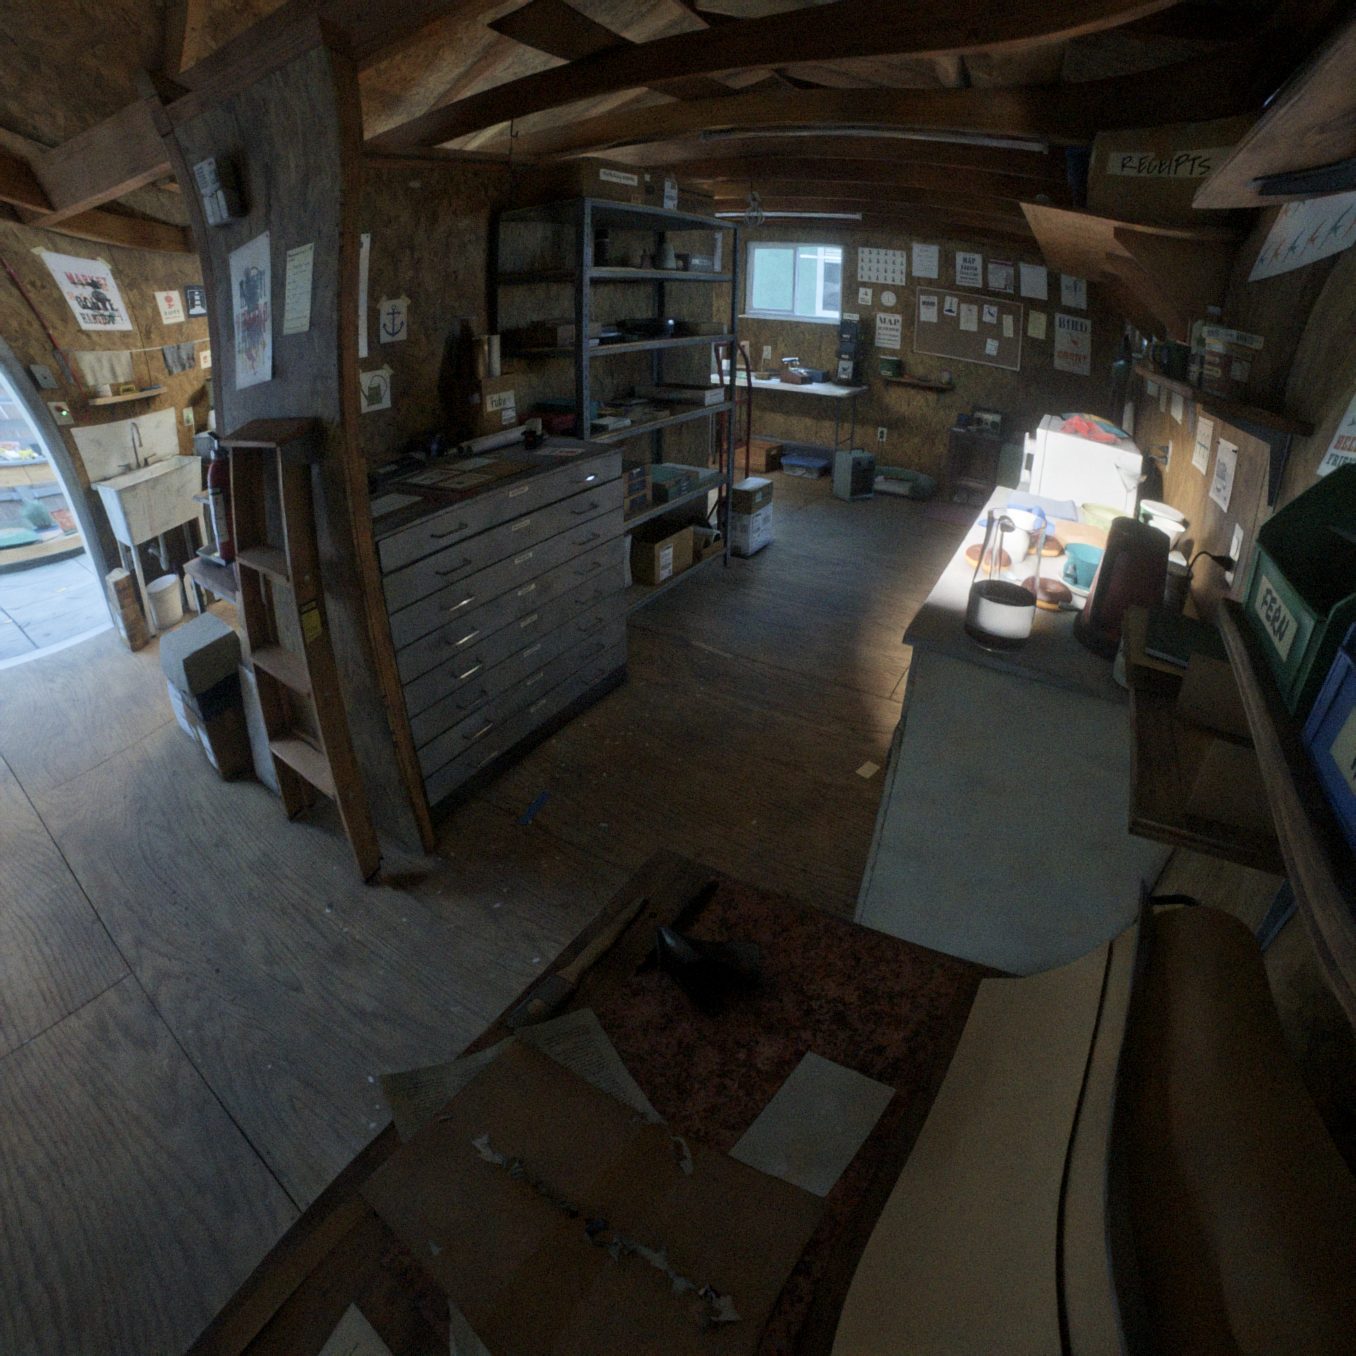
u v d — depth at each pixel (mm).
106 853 1622
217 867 1676
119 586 2670
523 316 2584
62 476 2650
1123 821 1058
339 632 1596
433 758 1884
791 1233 369
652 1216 380
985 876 1250
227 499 1564
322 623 1487
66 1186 949
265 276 1247
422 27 1002
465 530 1788
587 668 2465
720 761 2306
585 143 2157
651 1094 489
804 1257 354
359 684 1641
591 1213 378
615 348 2456
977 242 4434
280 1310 318
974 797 1197
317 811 1971
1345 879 156
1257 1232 233
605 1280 333
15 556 3903
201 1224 899
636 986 589
